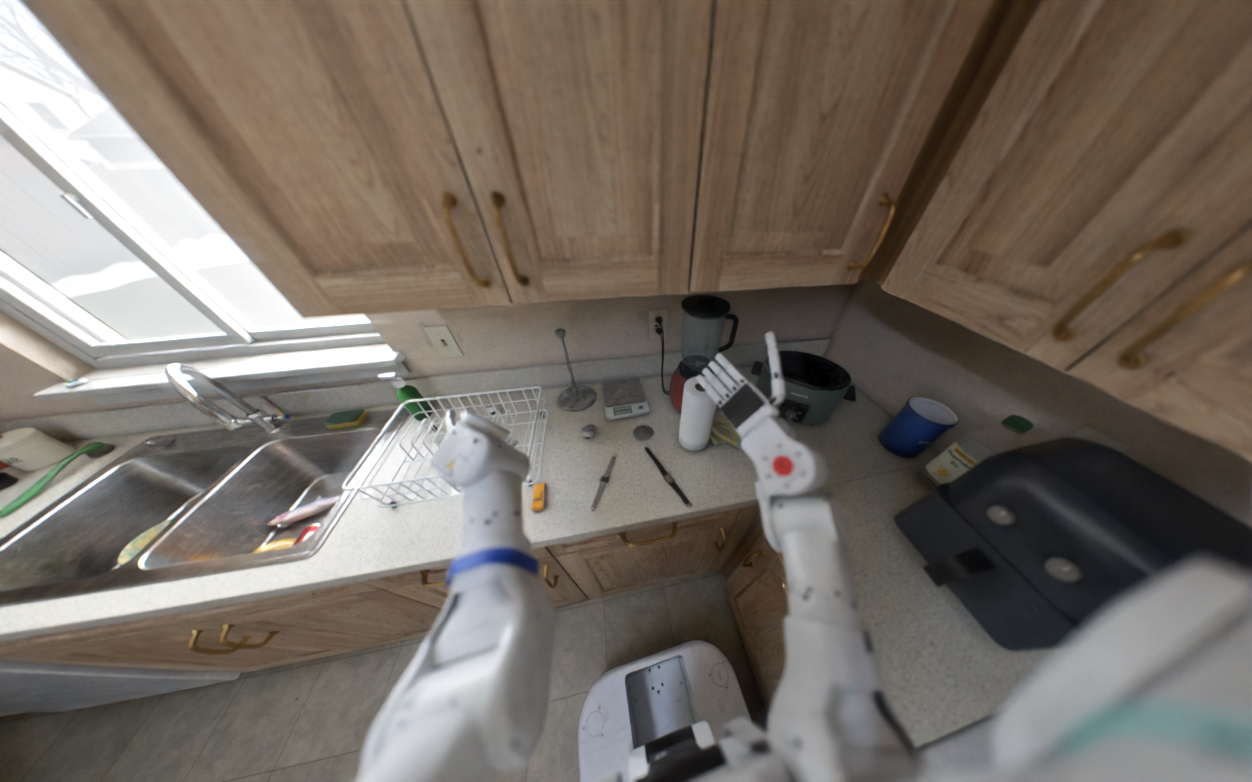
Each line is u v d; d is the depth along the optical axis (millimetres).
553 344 961
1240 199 256
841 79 407
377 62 313
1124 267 307
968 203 468
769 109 416
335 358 825
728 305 751
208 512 688
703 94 389
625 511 691
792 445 370
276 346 834
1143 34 291
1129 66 303
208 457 826
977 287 471
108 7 251
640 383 1055
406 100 337
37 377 696
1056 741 115
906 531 622
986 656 486
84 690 769
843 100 424
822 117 434
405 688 242
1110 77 316
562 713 1016
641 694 914
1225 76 253
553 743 960
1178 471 459
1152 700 75
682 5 330
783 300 1027
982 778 76
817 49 380
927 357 838
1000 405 686
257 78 302
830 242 586
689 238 520
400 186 393
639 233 500
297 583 555
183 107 303
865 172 504
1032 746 123
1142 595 106
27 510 644
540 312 874
